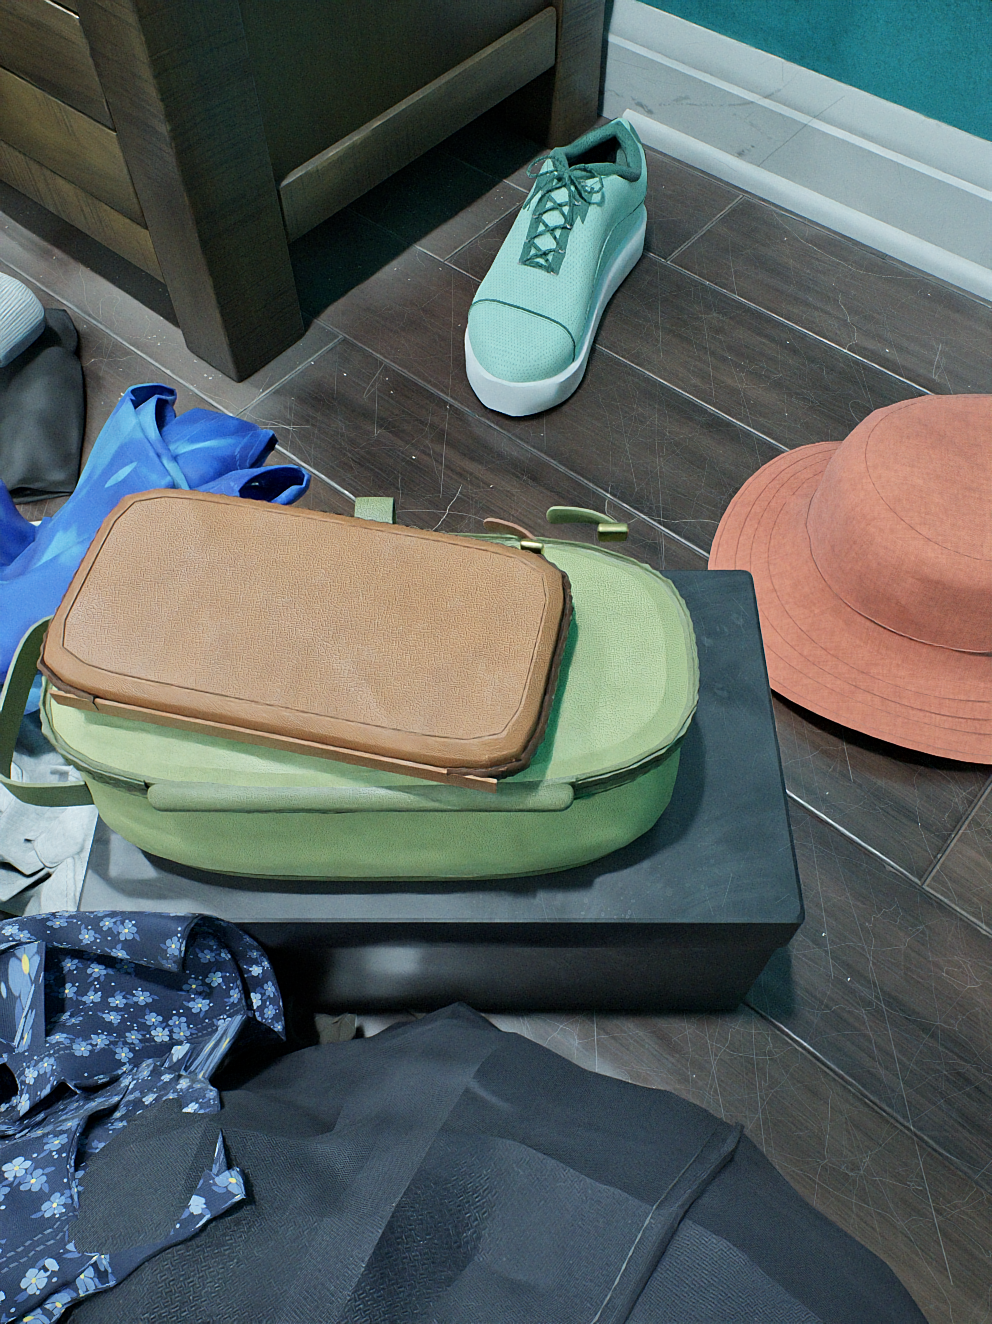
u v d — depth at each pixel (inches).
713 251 38.50
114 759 16.68
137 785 16.56
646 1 39.22
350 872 18.52
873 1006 24.16
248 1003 20.37
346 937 19.69
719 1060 23.56
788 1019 24.02
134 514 17.47
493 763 15.42
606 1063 23.55
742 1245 13.11
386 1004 23.91
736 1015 24.08
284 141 31.53
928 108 35.10
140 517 17.44
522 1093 15.83
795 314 36.65
